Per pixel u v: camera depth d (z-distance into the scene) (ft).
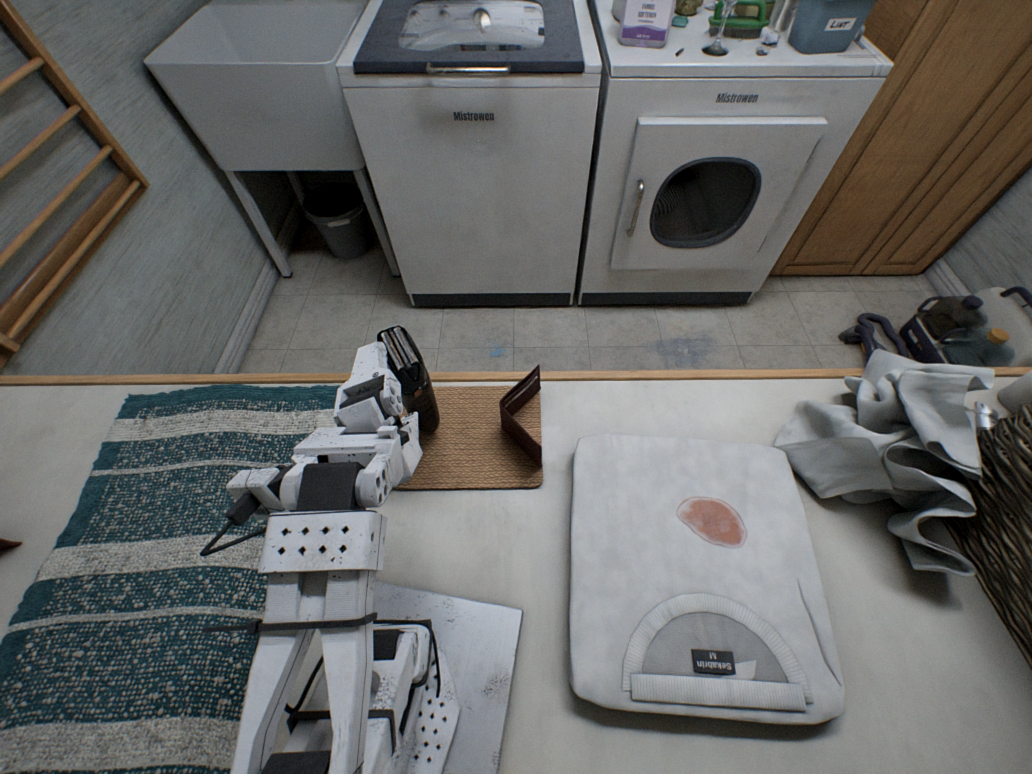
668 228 5.766
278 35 5.300
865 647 1.417
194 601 1.474
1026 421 1.338
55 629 1.425
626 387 1.969
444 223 5.000
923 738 1.290
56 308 3.504
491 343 5.909
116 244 4.025
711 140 4.129
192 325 4.937
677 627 1.355
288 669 0.694
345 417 0.987
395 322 6.116
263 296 6.204
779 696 1.263
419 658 1.057
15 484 1.710
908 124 4.799
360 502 0.788
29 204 3.319
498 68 3.621
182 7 4.833
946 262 6.374
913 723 1.310
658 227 6.039
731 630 1.354
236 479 0.969
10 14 3.072
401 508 1.663
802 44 3.800
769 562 1.470
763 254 5.431
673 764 1.256
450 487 1.693
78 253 3.550
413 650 1.013
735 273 5.684
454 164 4.426
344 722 0.651
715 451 1.693
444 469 1.734
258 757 0.652
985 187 5.461
